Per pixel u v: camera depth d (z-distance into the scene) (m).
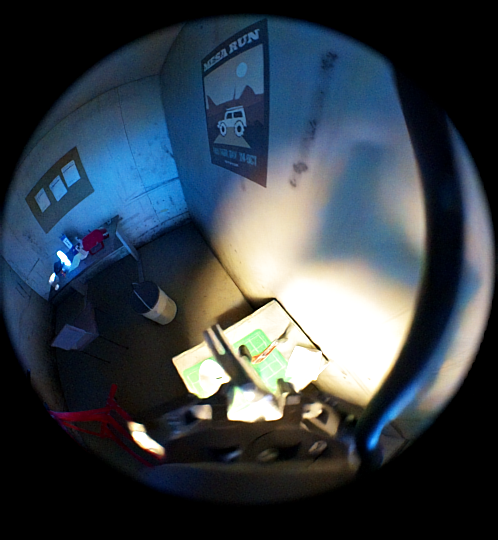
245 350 0.255
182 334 1.268
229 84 0.240
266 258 0.670
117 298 1.473
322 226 0.323
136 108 0.701
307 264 0.440
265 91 0.197
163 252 1.951
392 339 0.220
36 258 0.606
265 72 0.147
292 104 0.185
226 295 1.540
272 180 0.389
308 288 0.490
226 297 1.525
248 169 0.450
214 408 0.056
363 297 0.288
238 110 0.305
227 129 0.405
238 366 0.101
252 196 0.521
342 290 0.348
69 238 1.056
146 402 0.760
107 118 0.558
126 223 1.639
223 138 0.458
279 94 0.183
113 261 1.823
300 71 0.104
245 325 0.675
